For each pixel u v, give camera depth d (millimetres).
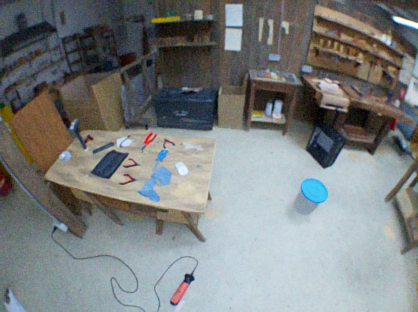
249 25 1909
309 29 1752
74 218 1250
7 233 1152
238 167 2034
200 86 2633
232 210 1618
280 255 1256
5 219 1285
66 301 852
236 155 2187
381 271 878
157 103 2389
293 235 1379
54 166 1108
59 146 1327
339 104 1646
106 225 1477
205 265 1238
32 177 840
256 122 2755
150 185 991
